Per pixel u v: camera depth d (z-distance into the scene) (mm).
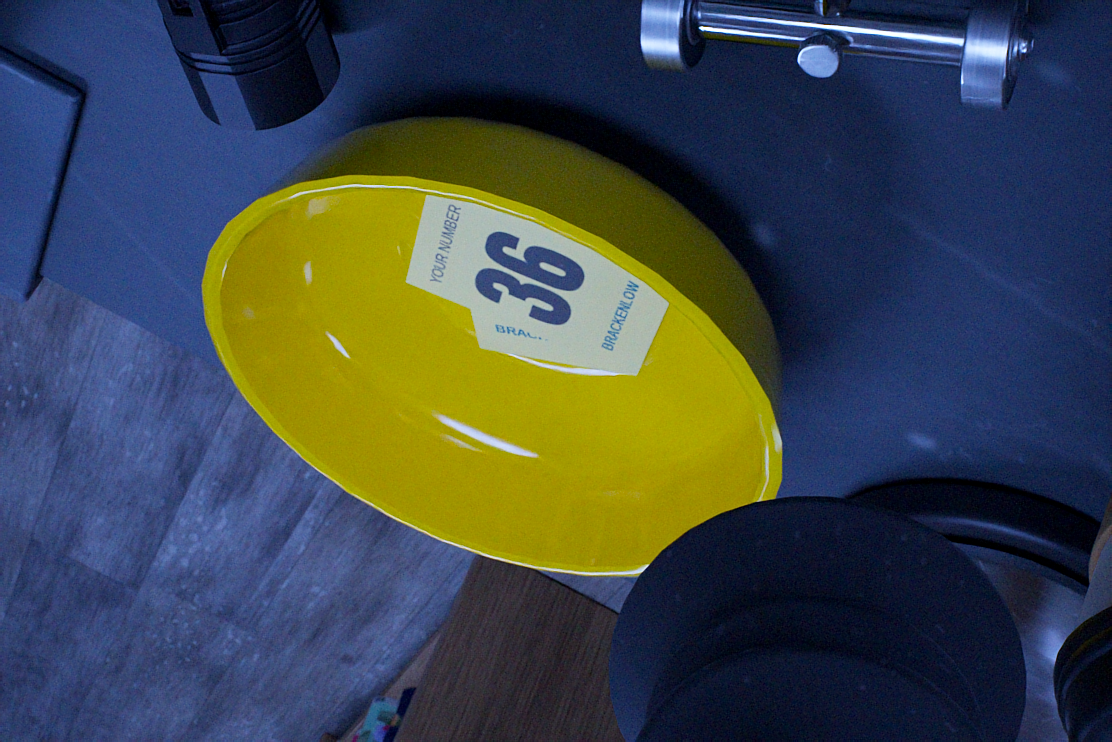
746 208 364
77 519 2705
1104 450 384
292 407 411
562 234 325
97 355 2324
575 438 421
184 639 2906
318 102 354
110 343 2291
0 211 446
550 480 424
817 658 96
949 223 349
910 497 407
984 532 398
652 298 384
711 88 343
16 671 3257
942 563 107
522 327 407
